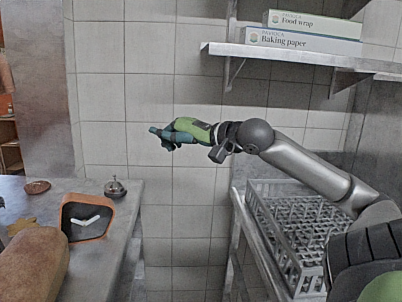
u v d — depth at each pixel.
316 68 0.964
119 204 0.766
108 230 0.635
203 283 1.303
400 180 0.769
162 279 1.271
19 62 0.765
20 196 0.761
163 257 1.219
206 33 0.892
